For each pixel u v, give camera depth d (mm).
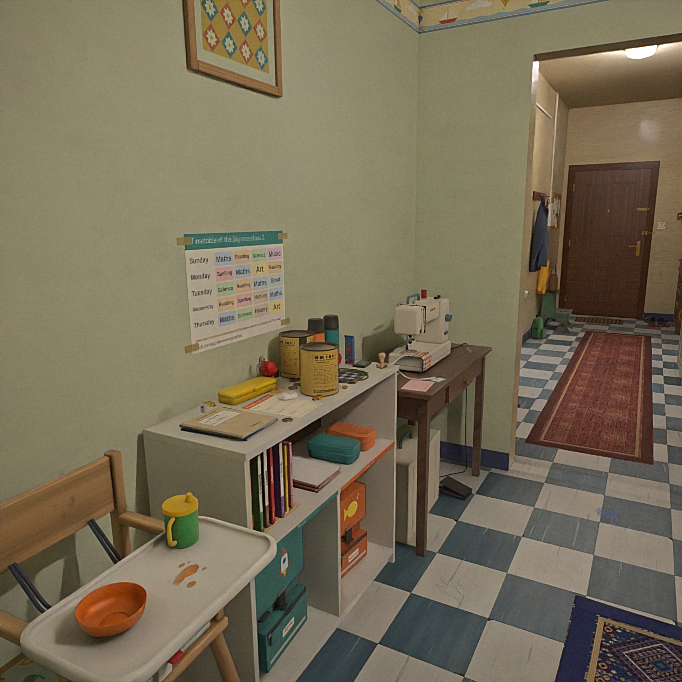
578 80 6175
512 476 3125
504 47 2782
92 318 1377
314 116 2161
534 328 6606
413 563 2344
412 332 2472
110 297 1417
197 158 1637
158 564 1084
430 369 2561
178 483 1499
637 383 4839
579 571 2282
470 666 1803
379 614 2044
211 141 1681
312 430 2326
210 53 1631
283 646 1734
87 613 926
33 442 1272
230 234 1794
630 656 1835
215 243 1737
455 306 3163
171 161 1551
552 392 4611
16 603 1273
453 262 3119
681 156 7267
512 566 2318
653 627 1962
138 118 1440
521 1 2707
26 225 1210
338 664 1816
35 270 1237
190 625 903
